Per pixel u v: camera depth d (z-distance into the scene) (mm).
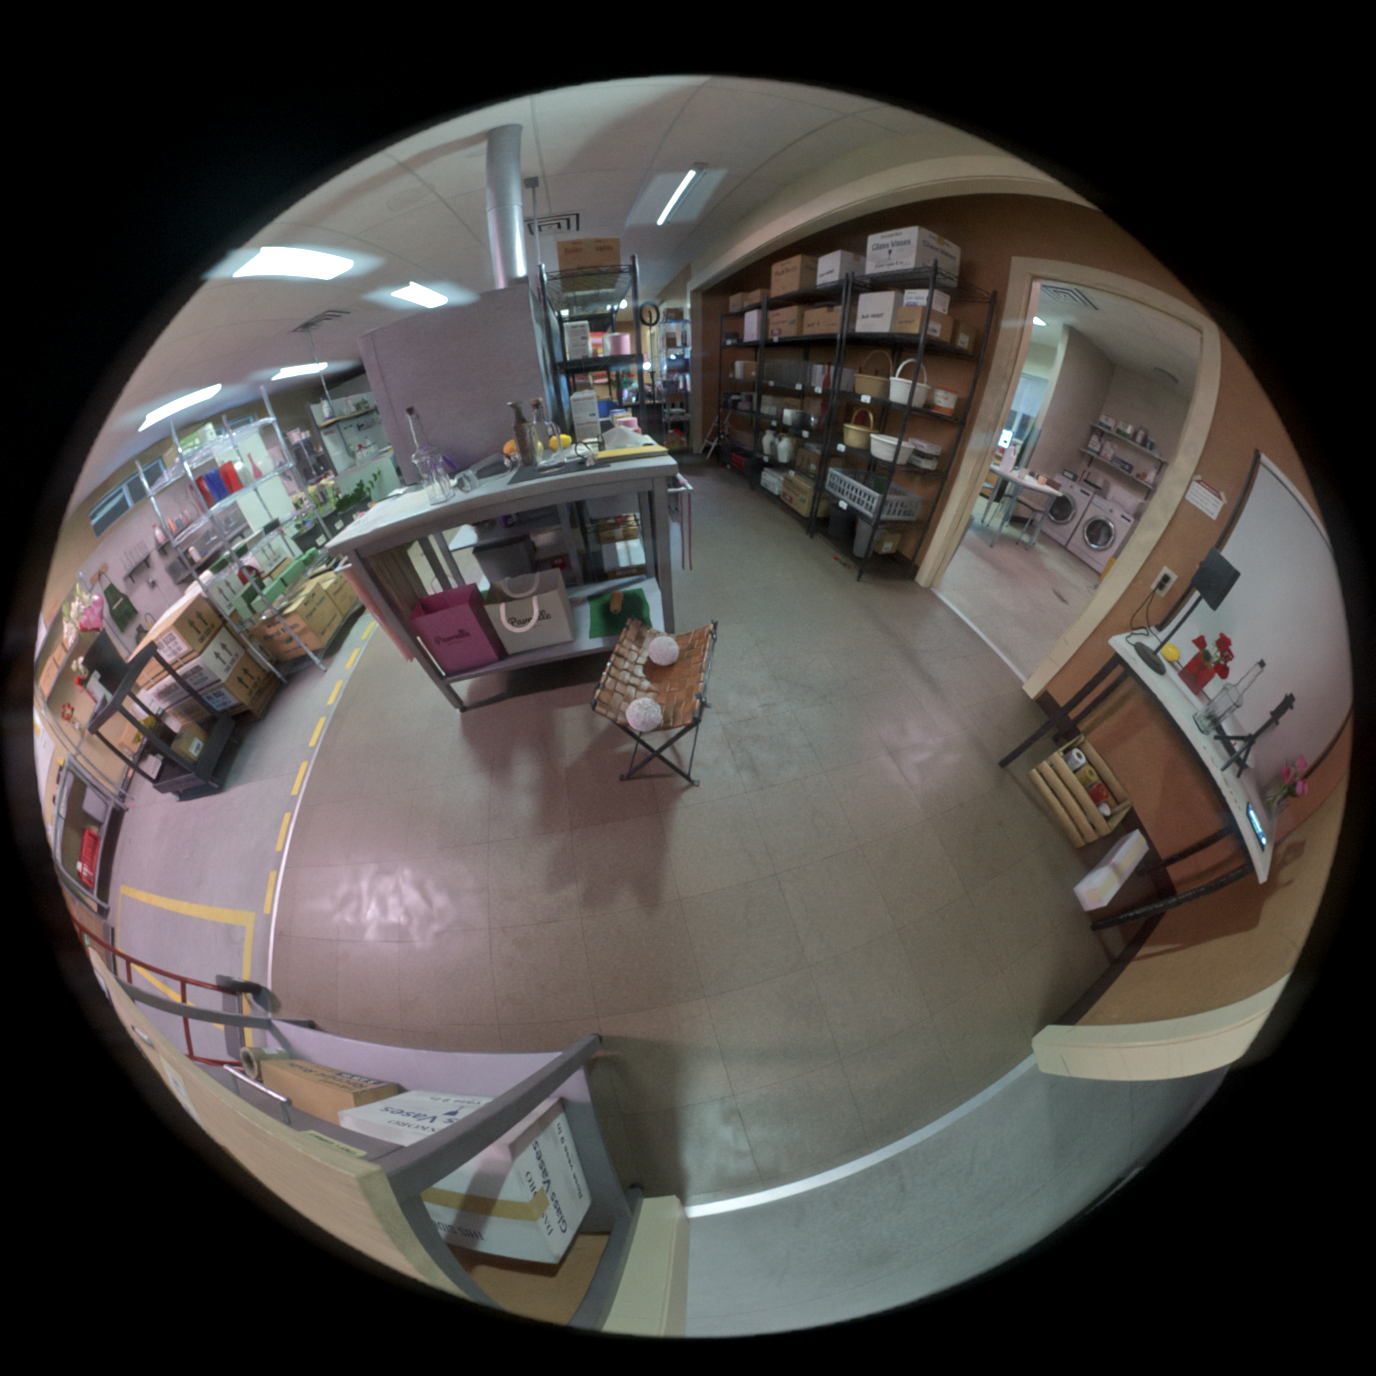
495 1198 189
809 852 1064
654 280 2941
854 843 1074
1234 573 258
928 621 1841
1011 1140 345
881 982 790
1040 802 1104
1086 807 912
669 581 1202
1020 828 1047
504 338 785
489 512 855
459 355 778
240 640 1259
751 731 1369
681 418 3873
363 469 2286
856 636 1735
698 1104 601
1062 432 2325
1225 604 421
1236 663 414
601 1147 416
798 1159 472
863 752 1297
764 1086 629
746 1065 671
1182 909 525
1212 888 325
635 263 668
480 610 1214
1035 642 1764
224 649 1137
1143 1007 329
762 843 1090
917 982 774
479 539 1458
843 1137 502
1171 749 748
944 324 892
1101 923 708
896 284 968
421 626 1094
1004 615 1934
